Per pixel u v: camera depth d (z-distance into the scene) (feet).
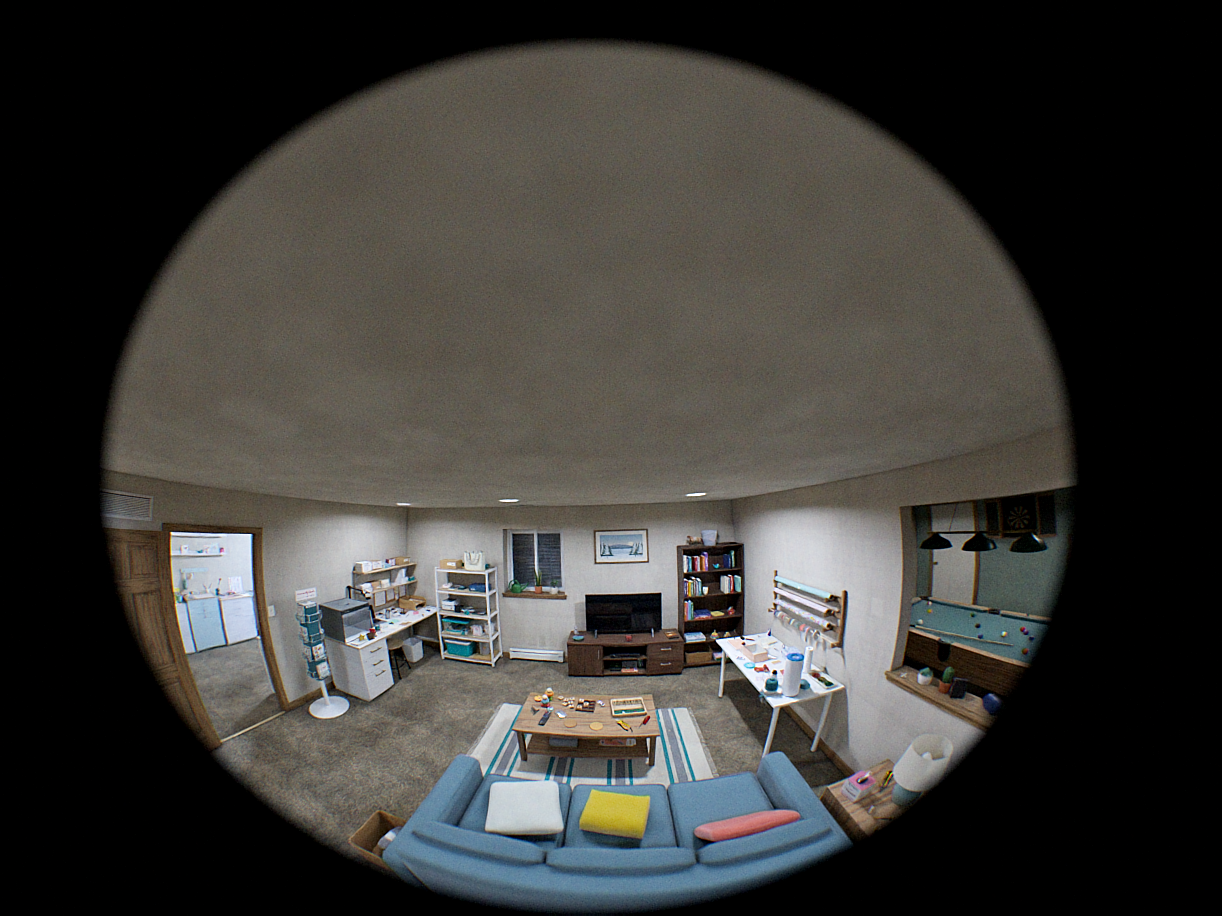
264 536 5.353
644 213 0.359
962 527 7.112
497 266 0.477
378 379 0.885
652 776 4.119
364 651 6.574
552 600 11.315
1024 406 0.630
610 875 0.920
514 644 11.037
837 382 0.942
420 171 0.228
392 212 0.292
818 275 0.437
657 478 3.905
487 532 12.101
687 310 0.634
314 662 5.172
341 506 8.608
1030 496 3.519
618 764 4.648
